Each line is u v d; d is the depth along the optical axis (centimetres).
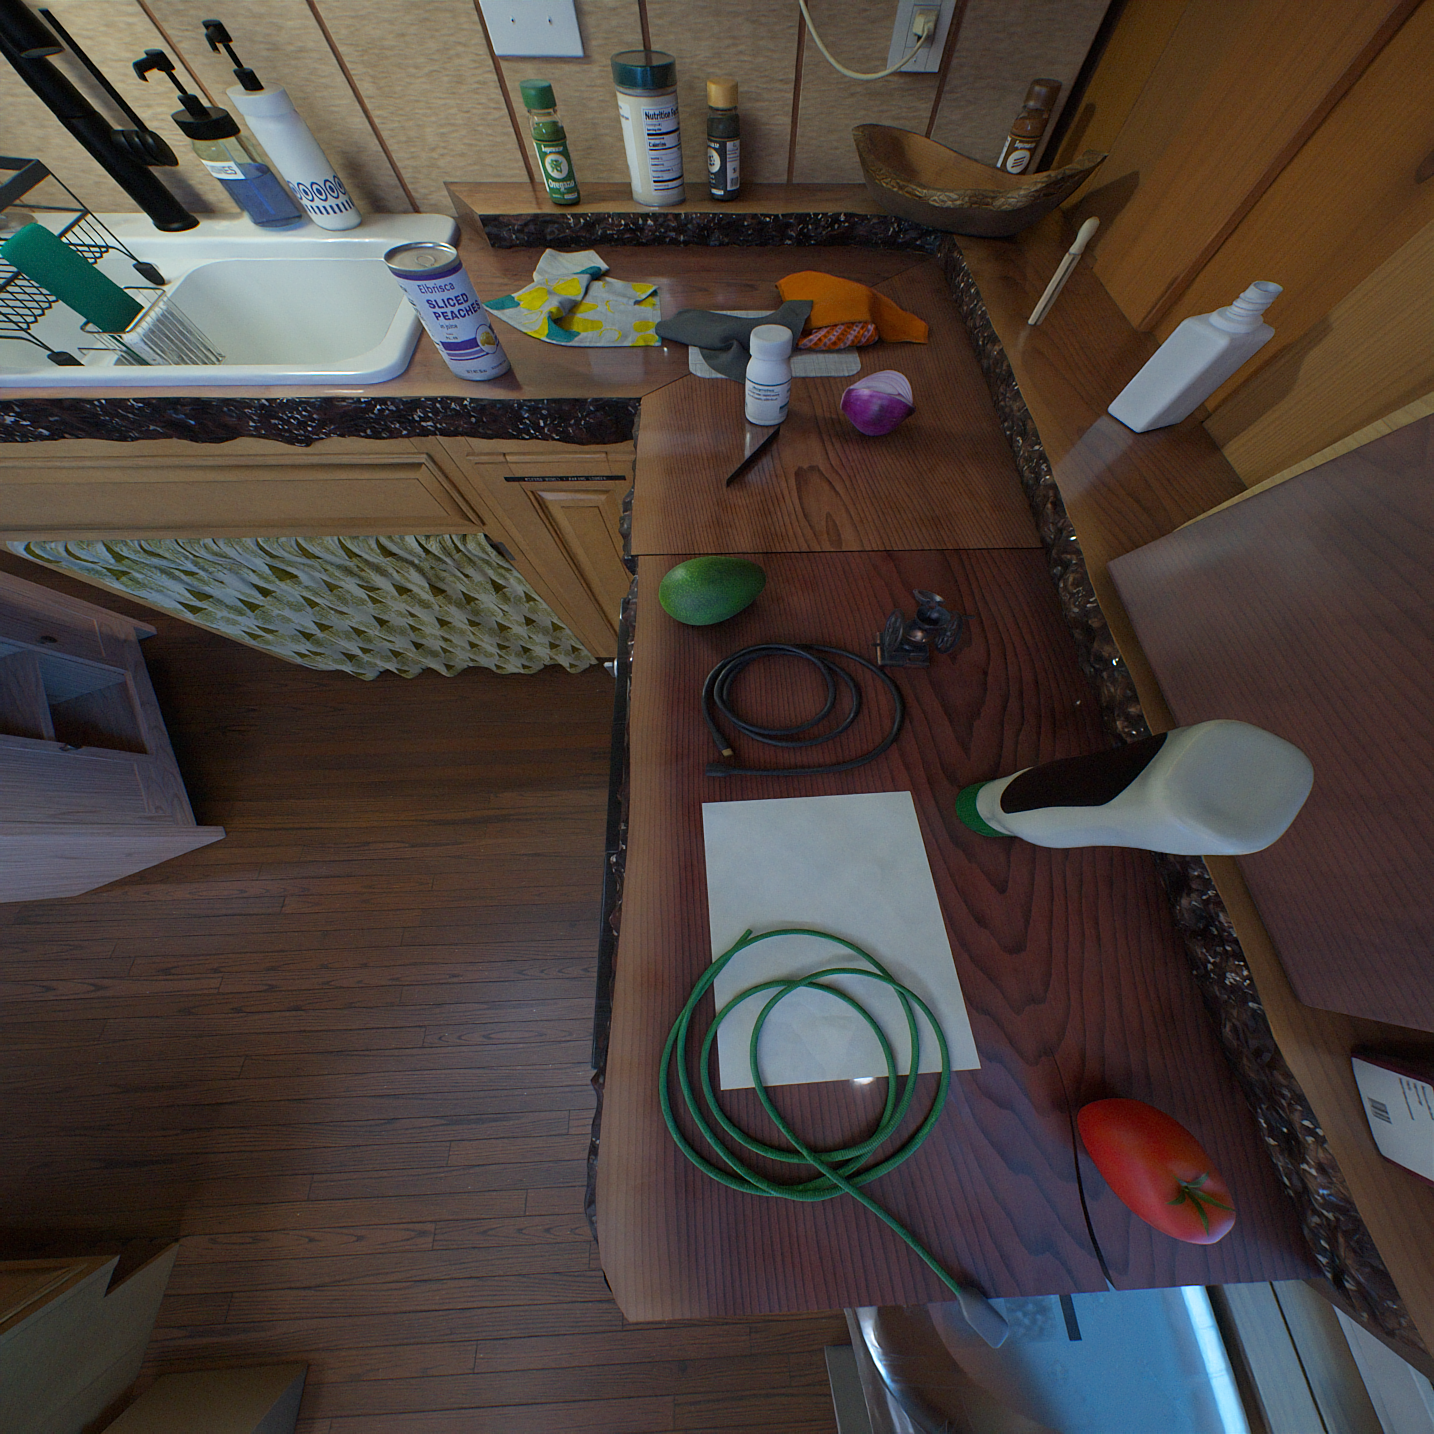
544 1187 93.7
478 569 87.6
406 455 61.2
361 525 73.6
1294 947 26.4
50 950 109.7
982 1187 25.7
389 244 66.7
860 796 34.7
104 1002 105.6
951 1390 40.6
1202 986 29.3
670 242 68.1
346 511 69.9
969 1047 28.4
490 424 56.4
